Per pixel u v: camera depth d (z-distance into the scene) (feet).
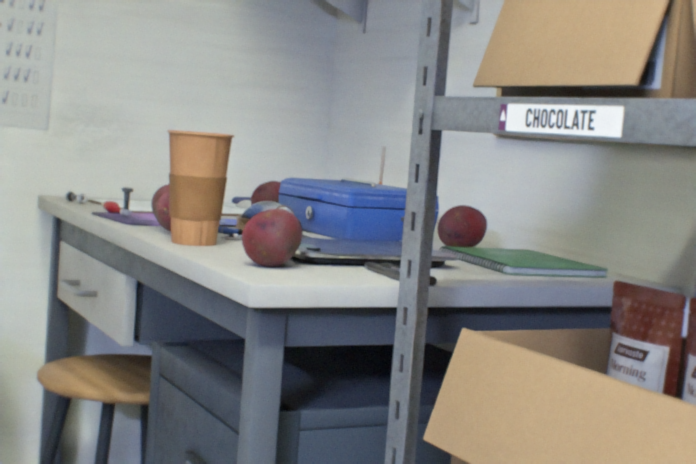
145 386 6.096
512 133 3.310
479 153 6.230
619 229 5.174
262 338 3.985
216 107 7.570
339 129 7.806
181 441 4.959
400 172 7.018
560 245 5.559
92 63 7.163
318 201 6.364
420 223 3.749
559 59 3.224
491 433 3.457
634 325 3.861
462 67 6.413
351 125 7.643
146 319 5.665
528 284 4.440
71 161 7.171
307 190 5.934
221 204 4.932
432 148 3.859
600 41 3.079
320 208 5.801
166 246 4.782
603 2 3.134
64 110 7.116
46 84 7.040
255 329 3.986
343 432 4.336
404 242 3.842
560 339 3.963
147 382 6.191
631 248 5.097
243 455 4.050
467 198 6.324
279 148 7.812
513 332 3.858
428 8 3.746
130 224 5.571
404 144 6.984
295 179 6.120
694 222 4.754
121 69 7.251
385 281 4.195
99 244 6.045
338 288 3.998
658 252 4.941
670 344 3.744
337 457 4.336
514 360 3.484
